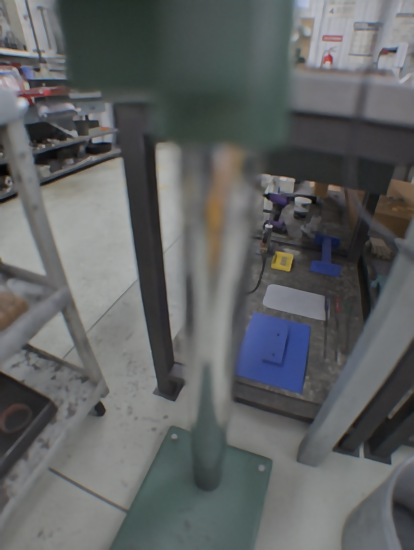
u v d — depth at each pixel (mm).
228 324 286
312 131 362
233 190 201
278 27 135
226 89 120
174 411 881
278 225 1609
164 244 1770
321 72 332
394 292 380
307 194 2259
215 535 573
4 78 2476
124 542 553
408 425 630
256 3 124
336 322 1036
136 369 1009
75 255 1641
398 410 674
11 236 1841
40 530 588
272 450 784
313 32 3587
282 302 1125
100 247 1724
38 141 2777
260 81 149
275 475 725
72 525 602
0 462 524
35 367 788
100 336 1130
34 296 558
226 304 268
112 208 2251
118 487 682
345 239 1614
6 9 2366
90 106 3020
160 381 884
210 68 98
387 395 589
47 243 472
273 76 151
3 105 331
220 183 197
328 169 696
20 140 370
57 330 1142
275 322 1026
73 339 623
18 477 543
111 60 84
